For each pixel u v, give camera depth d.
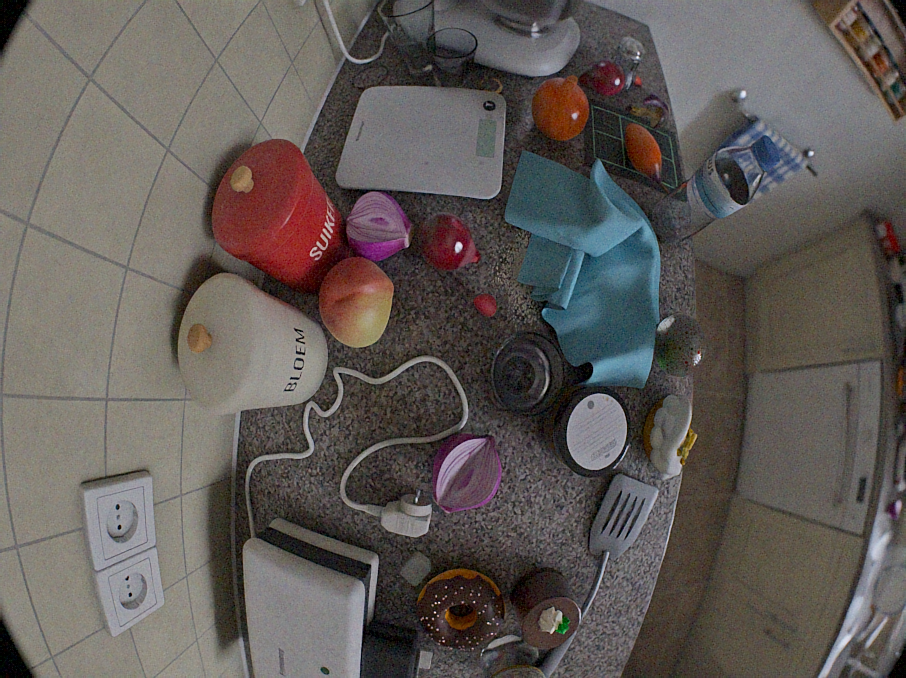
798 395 0.823
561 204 0.349
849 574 0.311
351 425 0.334
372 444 0.332
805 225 0.722
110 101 0.091
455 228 0.304
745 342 1.267
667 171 0.377
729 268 1.270
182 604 0.192
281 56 0.267
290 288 0.354
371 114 0.367
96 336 0.127
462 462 0.286
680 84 0.547
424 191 0.352
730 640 0.740
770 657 0.479
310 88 0.351
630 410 0.337
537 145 0.380
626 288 0.346
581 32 0.421
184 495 0.229
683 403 0.300
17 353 0.054
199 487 0.255
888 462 0.298
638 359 0.307
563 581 0.290
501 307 0.352
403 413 0.336
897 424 0.307
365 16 0.419
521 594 0.287
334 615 0.221
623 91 0.400
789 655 0.394
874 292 0.436
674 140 0.386
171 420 0.217
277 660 0.208
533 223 0.341
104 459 0.131
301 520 0.318
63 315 0.094
